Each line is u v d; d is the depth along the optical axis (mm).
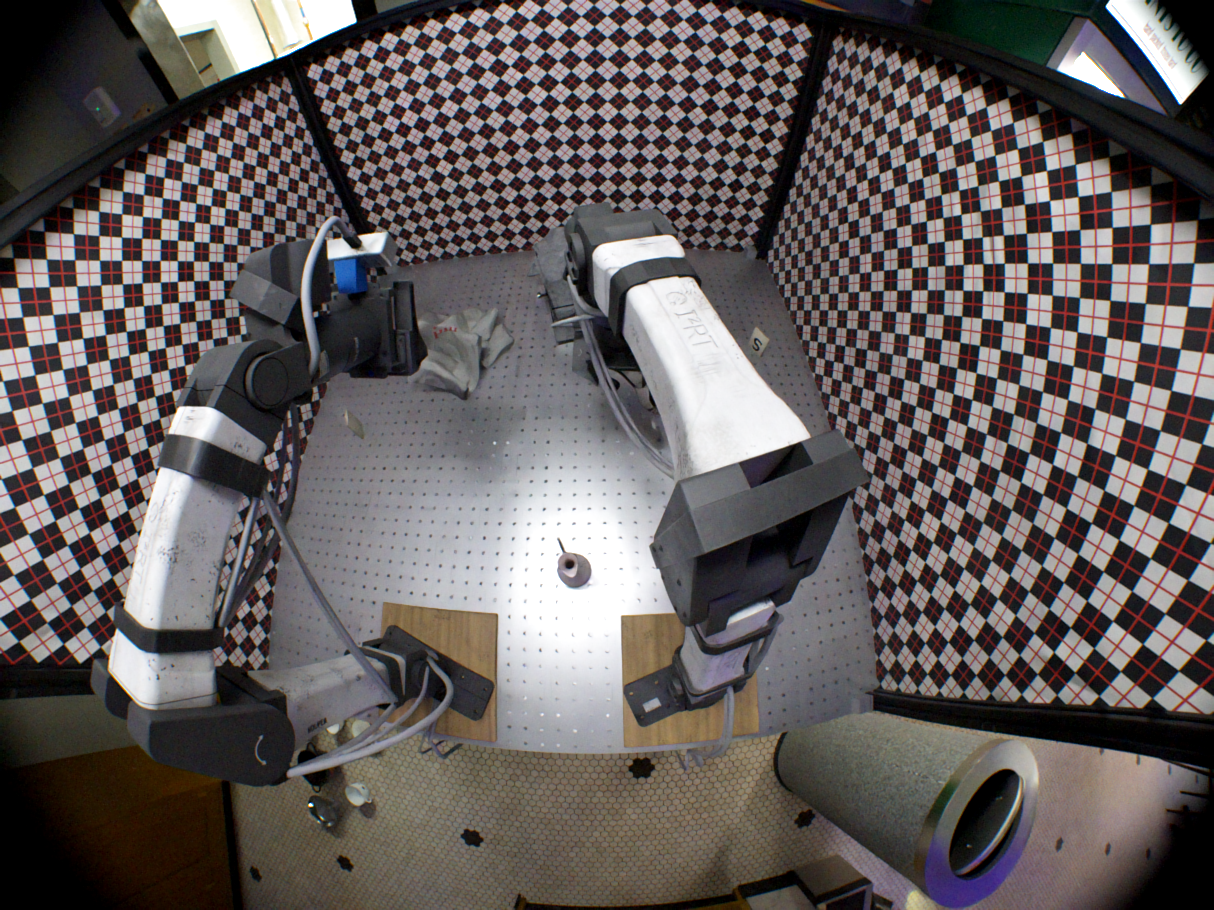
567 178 737
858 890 459
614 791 914
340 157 580
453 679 456
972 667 267
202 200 286
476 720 429
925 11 328
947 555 356
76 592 123
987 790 337
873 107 357
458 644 490
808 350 742
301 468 630
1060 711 120
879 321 496
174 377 310
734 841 788
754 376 182
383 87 461
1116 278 105
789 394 707
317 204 586
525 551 570
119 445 213
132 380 231
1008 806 211
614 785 925
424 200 744
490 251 913
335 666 260
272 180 429
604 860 770
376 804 807
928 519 401
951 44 155
